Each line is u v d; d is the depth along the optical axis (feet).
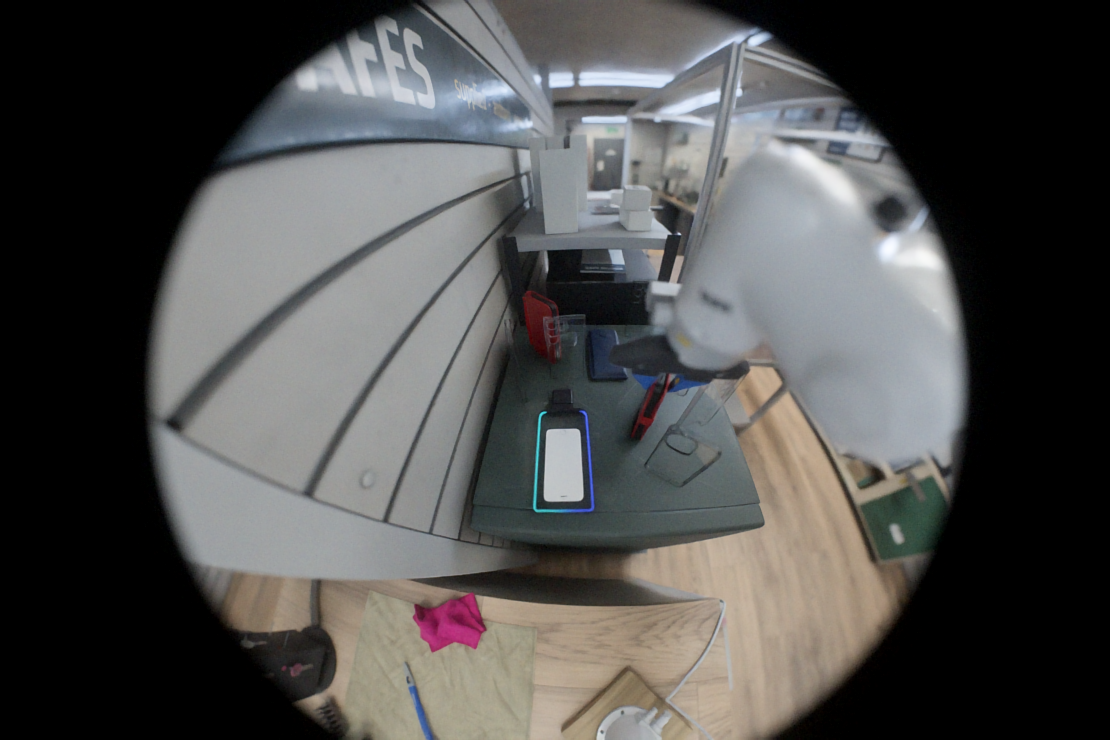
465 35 0.794
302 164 0.346
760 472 4.612
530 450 1.427
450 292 1.150
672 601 1.432
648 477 1.268
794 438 5.025
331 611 1.297
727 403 5.038
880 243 0.232
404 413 0.833
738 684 2.254
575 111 12.209
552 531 1.122
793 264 0.225
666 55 3.584
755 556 3.555
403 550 0.757
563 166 1.416
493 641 1.272
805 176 0.191
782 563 3.362
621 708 0.920
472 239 1.356
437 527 1.003
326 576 0.439
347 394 0.581
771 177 0.205
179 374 0.197
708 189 1.611
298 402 0.434
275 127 0.240
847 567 2.959
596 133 14.913
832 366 0.212
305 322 0.444
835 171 0.195
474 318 1.486
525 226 2.059
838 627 2.346
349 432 0.584
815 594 2.848
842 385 0.204
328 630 1.197
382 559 0.647
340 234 0.505
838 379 0.208
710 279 0.371
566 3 1.948
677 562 3.727
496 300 1.865
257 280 0.319
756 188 0.222
